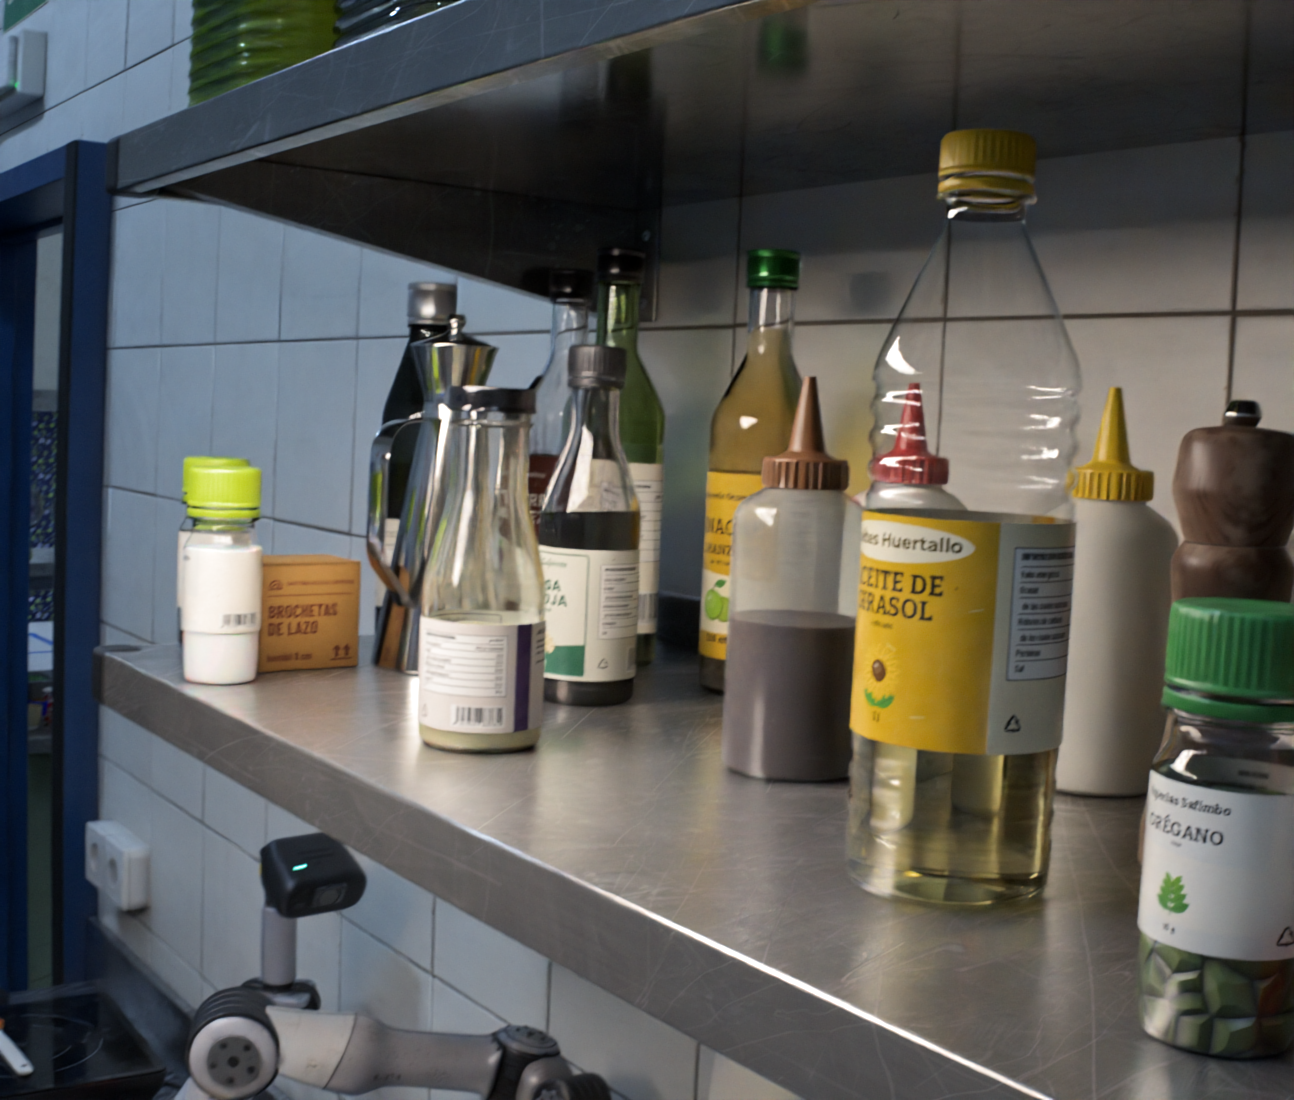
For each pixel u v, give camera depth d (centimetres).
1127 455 71.9
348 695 87.5
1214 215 79.2
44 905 394.8
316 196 103.8
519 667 74.3
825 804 67.4
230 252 186.4
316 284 166.5
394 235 107.5
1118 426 71.8
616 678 87.8
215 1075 102.9
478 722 73.7
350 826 69.2
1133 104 71.8
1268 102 69.4
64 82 244.9
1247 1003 40.2
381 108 66.8
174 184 97.0
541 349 130.6
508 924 58.4
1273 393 76.6
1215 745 57.0
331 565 95.7
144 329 211.8
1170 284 81.4
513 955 134.7
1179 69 64.4
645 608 101.6
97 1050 190.8
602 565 86.8
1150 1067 39.9
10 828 324.2
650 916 51.3
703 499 113.3
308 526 168.4
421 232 108.7
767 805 66.8
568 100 78.0
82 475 225.0
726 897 53.4
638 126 84.2
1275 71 63.5
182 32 200.8
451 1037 108.7
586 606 86.8
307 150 96.5
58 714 227.0
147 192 96.9
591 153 93.7
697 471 113.8
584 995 125.9
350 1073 105.0
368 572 156.6
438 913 145.5
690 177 101.3
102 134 228.1
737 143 88.0
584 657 87.0
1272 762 57.3
